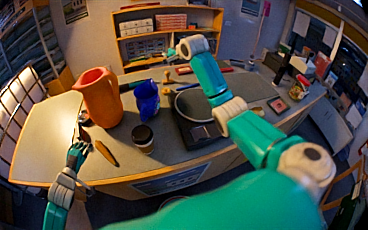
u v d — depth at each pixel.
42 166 0.322
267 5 1.607
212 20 1.754
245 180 0.083
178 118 0.473
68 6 0.921
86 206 0.876
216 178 1.162
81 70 1.690
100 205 0.918
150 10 1.425
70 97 0.630
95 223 0.771
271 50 2.345
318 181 0.057
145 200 1.013
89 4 1.057
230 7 1.621
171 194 1.064
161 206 0.892
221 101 0.290
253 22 1.900
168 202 0.895
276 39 2.319
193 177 0.722
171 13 1.537
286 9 1.661
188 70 0.760
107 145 0.431
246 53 2.457
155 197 1.039
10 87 0.461
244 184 0.077
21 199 0.544
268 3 1.570
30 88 0.711
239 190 0.071
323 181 0.053
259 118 0.206
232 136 0.252
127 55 1.820
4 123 0.362
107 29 1.427
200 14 1.641
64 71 1.409
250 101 0.593
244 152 0.214
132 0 1.237
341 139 0.840
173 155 0.415
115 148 0.425
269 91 0.662
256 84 0.705
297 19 1.608
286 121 0.510
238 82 0.708
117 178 0.351
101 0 1.090
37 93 0.844
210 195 0.081
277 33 2.183
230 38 2.097
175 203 0.086
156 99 0.463
